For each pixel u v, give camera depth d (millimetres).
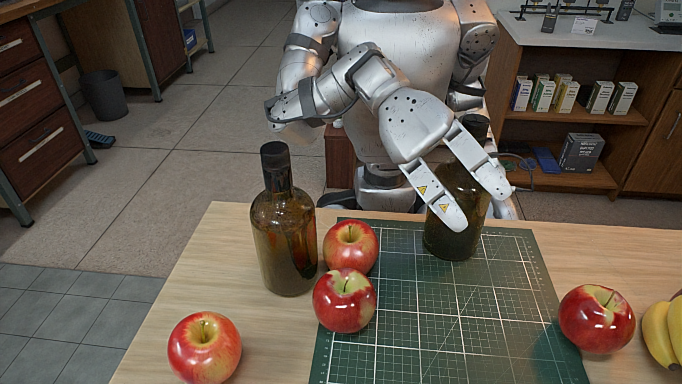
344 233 516
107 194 2116
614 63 1987
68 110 2111
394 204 863
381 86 475
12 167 1798
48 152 1999
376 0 641
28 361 1357
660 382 418
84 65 2898
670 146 1764
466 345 456
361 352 451
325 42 661
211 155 2407
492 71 1981
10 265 1713
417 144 444
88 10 2642
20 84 1769
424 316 488
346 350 453
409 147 448
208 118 2792
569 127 2227
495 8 1908
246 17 4953
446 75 687
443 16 643
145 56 2797
